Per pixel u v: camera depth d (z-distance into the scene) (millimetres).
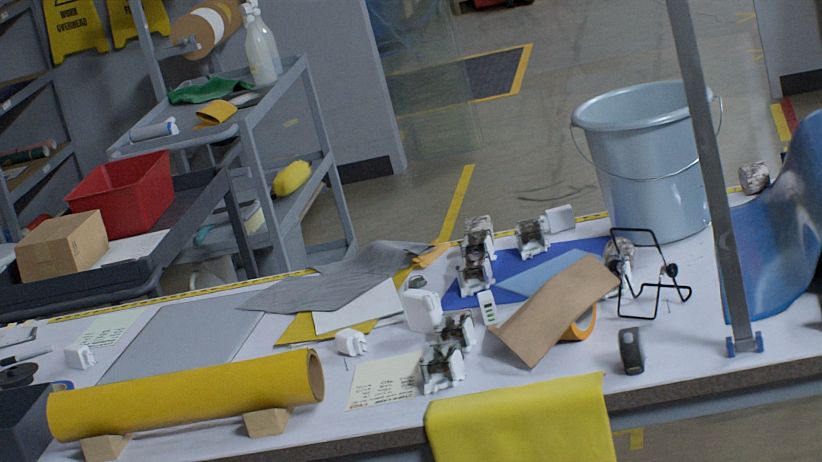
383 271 3189
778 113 6637
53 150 7301
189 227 4101
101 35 7157
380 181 7211
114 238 4208
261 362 2596
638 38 8759
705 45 8194
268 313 3175
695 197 2937
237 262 5912
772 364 2357
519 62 8924
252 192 5512
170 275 6631
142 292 3694
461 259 3110
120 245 4123
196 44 6240
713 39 8284
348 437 2503
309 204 6942
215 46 6518
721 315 2574
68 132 7407
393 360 2756
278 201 5316
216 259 5305
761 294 2606
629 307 2714
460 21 10678
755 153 6183
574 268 2611
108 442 2627
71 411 2657
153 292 3794
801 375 2356
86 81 7324
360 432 2499
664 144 2872
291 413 2639
